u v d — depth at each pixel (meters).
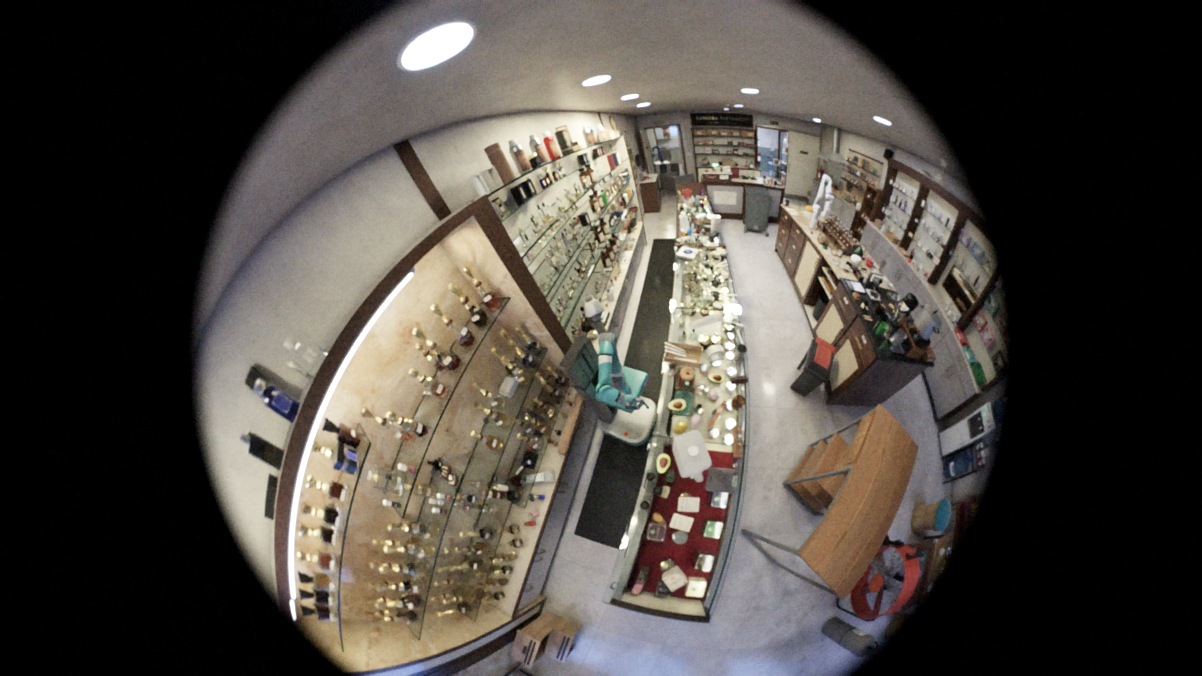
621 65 0.519
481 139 0.810
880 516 0.327
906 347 0.687
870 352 0.912
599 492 1.787
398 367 0.702
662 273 3.275
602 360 1.087
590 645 0.849
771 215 3.364
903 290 1.226
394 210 0.558
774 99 0.955
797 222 1.919
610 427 1.887
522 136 1.077
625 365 2.505
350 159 0.257
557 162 1.397
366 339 0.559
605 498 1.741
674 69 0.587
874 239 1.667
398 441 0.682
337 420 0.433
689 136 3.947
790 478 1.281
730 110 2.837
